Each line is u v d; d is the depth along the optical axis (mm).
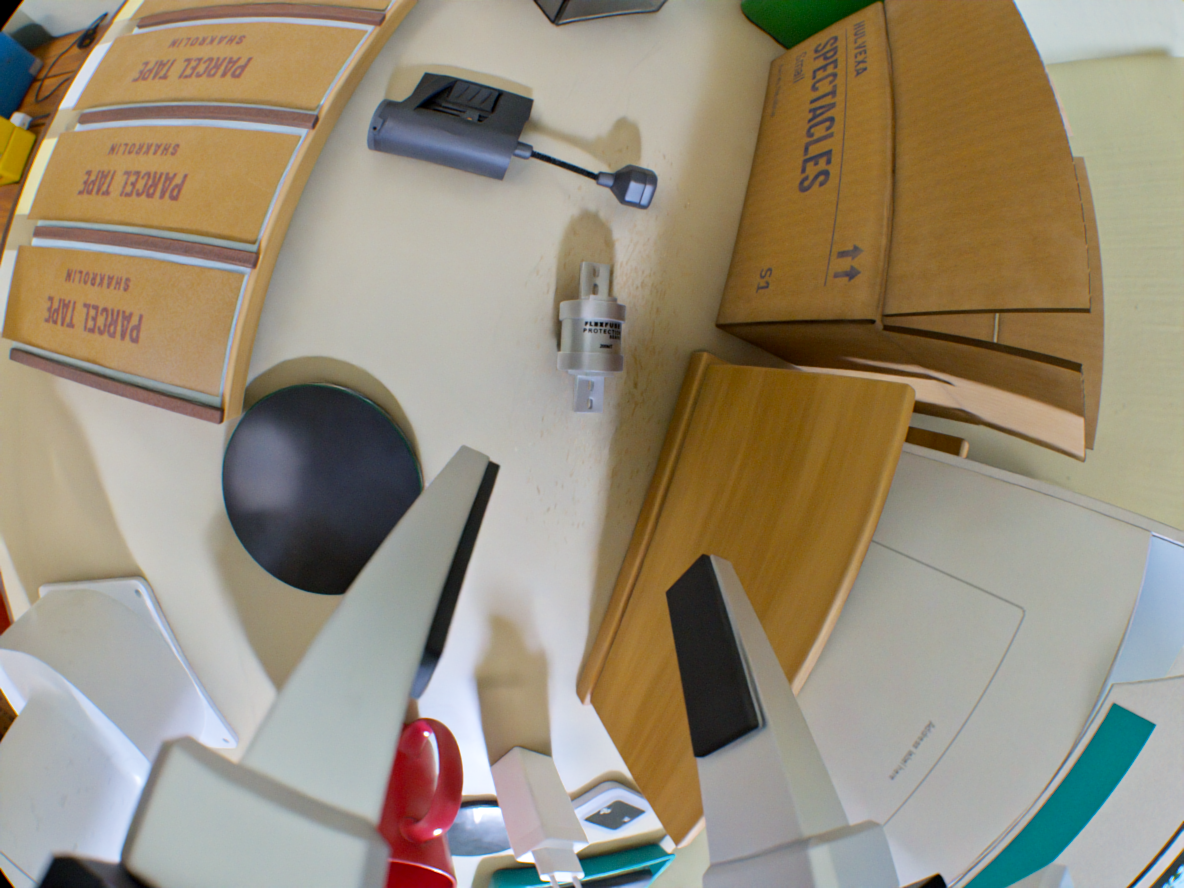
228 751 151
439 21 122
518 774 209
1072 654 53
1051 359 70
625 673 201
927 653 91
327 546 158
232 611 148
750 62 188
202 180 88
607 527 219
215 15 54
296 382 146
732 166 201
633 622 208
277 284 133
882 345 143
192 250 93
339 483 156
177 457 126
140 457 116
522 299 177
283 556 150
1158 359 101
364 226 143
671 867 377
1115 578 50
